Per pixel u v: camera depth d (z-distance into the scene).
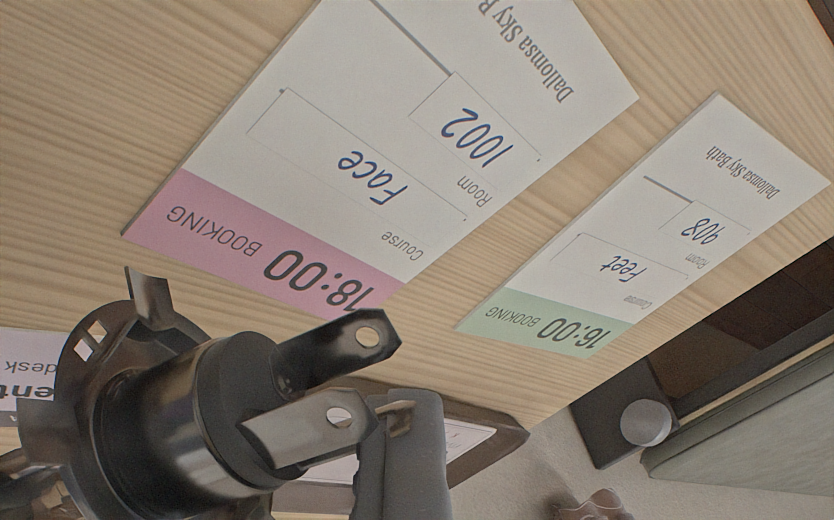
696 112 0.232
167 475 0.100
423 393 0.107
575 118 0.218
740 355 2.255
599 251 0.288
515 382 0.382
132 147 0.186
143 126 0.181
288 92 0.182
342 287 0.261
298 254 0.238
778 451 1.293
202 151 0.191
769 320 2.405
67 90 0.167
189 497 0.102
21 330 0.235
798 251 0.340
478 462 0.445
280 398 0.104
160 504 0.105
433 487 0.087
